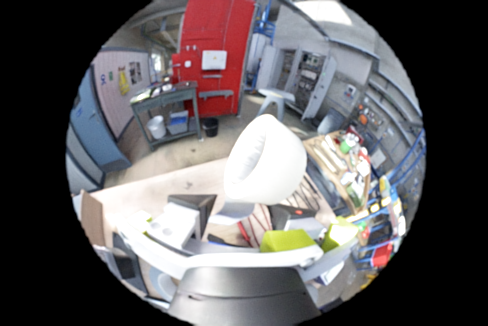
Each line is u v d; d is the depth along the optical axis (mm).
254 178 63
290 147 65
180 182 240
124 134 1304
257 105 2875
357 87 1128
